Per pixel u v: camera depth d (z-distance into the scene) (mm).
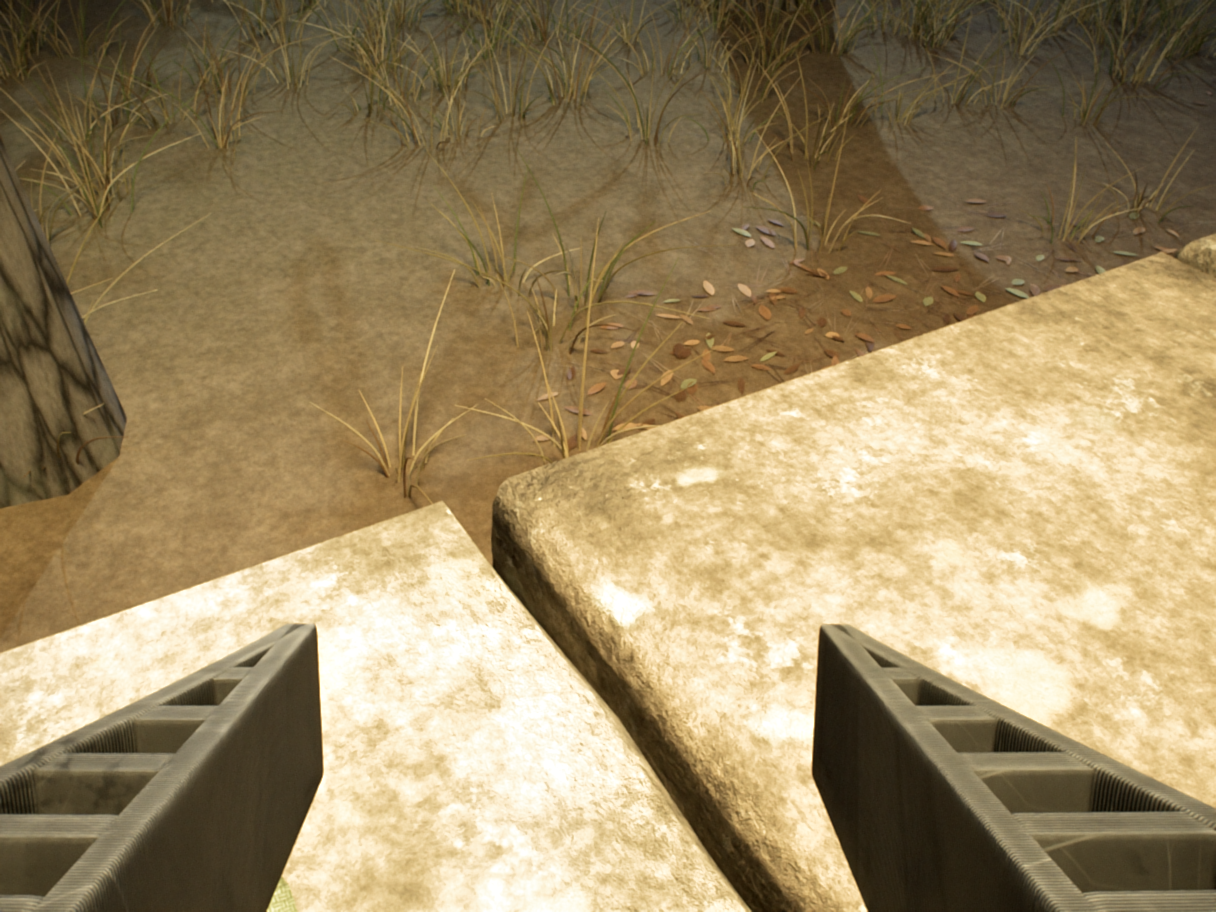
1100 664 446
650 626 454
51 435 1509
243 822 102
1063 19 3531
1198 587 485
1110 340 652
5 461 1498
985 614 467
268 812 110
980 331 654
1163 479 546
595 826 379
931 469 546
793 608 466
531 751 402
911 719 101
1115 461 557
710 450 552
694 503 519
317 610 455
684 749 421
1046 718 423
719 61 3176
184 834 86
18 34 3051
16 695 414
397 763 396
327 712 413
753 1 3633
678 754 427
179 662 430
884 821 105
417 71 2916
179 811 85
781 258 2239
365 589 465
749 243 2286
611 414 1640
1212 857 80
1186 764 408
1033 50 3374
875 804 108
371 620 451
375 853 367
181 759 91
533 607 528
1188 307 688
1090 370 624
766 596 471
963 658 446
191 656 433
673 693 429
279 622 449
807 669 439
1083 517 521
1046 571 489
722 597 469
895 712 103
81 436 1564
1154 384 615
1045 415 587
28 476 1530
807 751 407
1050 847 79
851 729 117
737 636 452
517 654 439
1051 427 578
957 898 85
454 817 379
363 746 402
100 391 1602
